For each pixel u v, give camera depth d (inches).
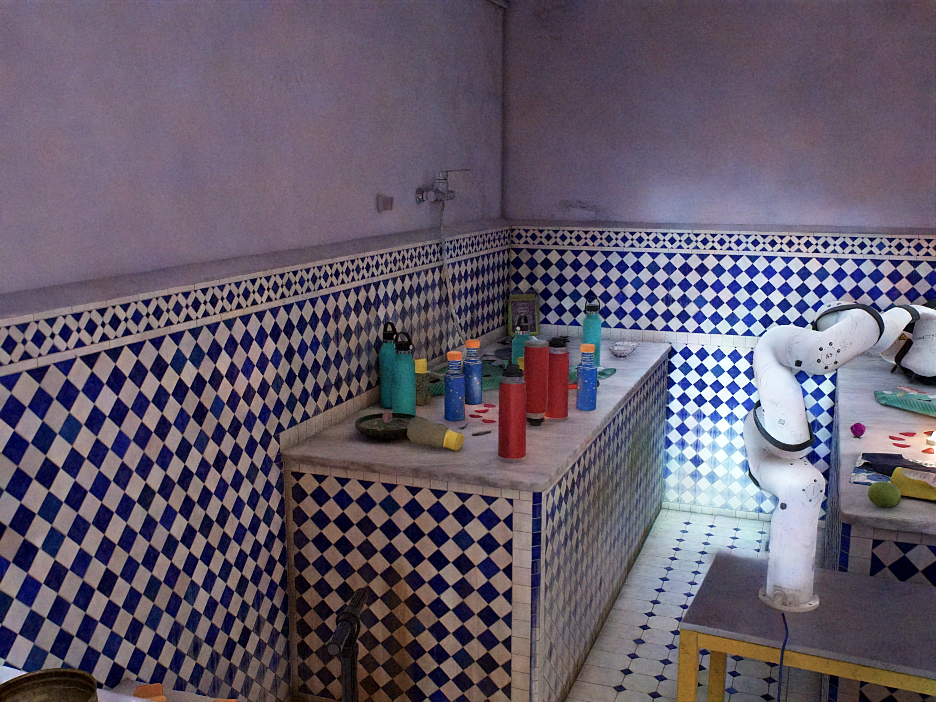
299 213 111.80
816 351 74.69
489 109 170.35
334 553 107.90
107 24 80.55
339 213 120.91
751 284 166.29
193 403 91.70
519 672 102.39
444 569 103.30
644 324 174.08
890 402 126.77
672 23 164.04
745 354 168.76
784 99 160.01
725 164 165.14
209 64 93.93
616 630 132.12
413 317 139.66
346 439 112.10
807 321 164.18
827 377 164.66
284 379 107.03
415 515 103.37
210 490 95.37
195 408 92.14
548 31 171.62
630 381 142.41
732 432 172.02
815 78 157.79
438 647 105.32
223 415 96.48
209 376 93.81
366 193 127.55
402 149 137.22
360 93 124.00
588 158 173.19
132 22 83.36
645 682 118.83
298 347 109.48
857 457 105.29
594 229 174.16
